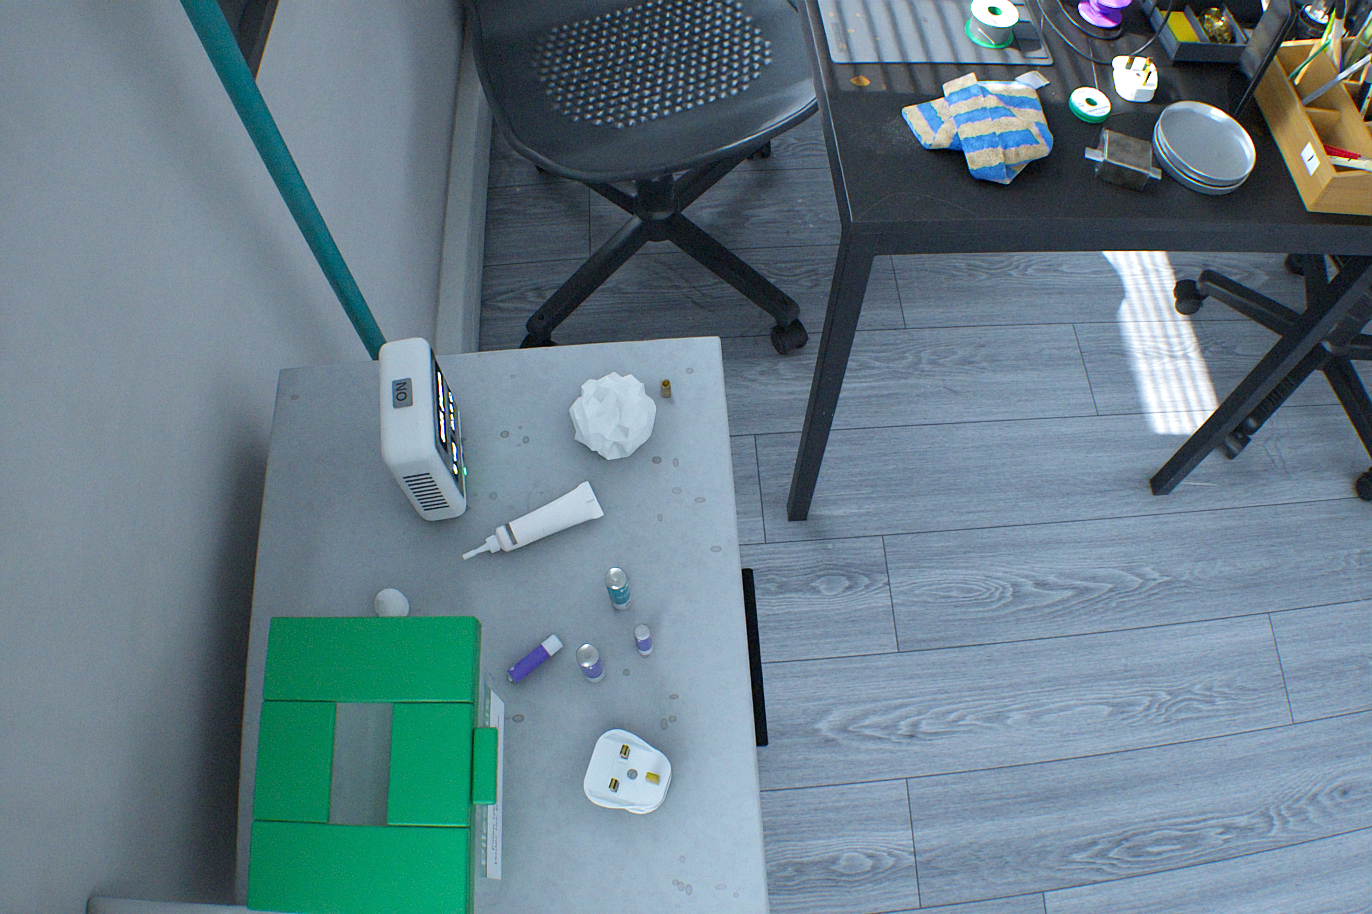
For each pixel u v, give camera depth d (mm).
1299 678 1427
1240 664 1441
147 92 627
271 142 710
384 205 1272
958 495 1570
